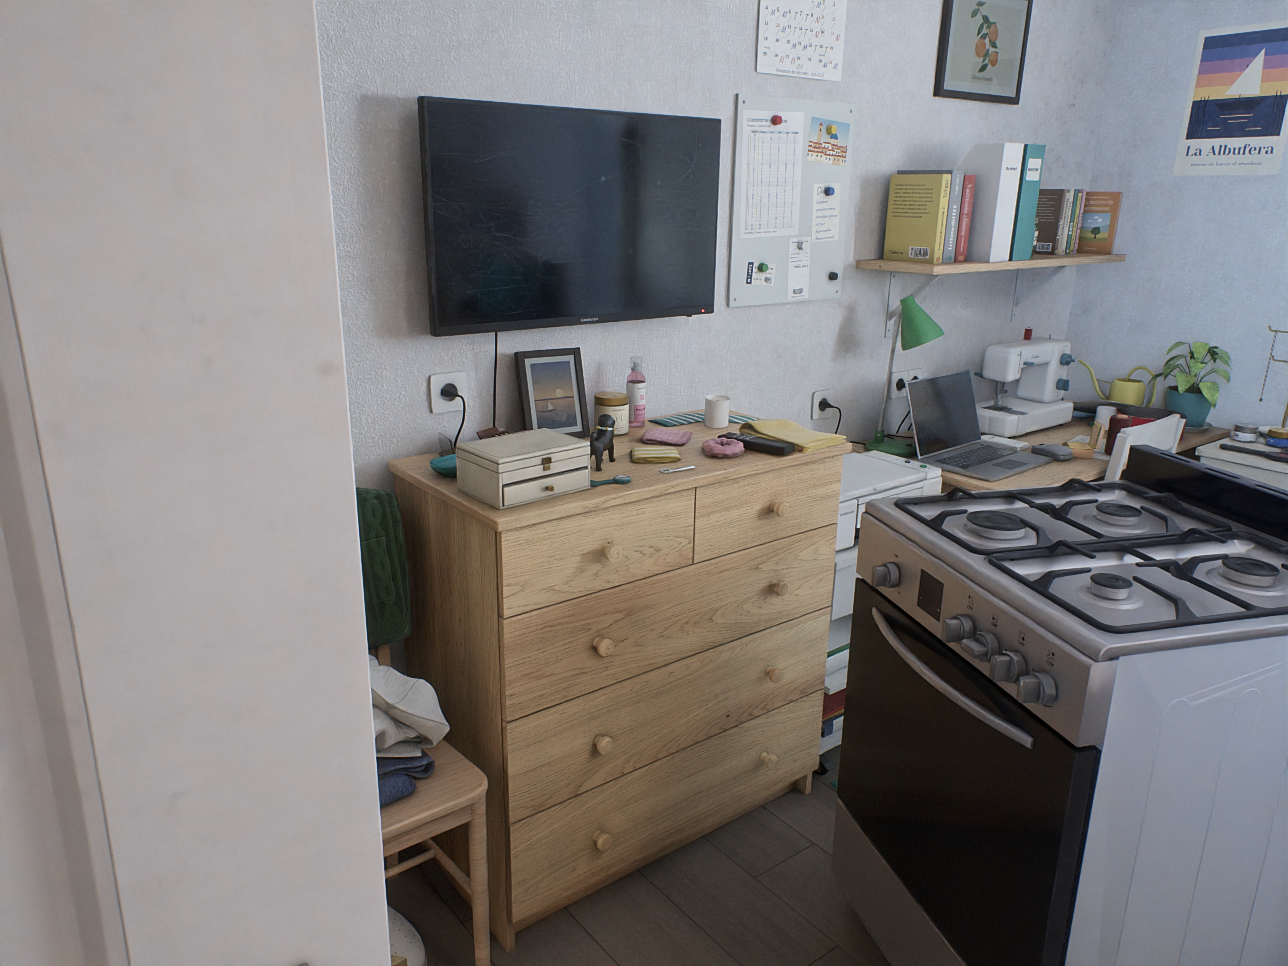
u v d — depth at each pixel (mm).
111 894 402
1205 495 1710
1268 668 1284
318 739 441
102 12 325
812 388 2688
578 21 1966
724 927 1963
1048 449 2675
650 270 2123
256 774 427
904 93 2618
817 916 1997
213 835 422
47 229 330
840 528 2266
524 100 1935
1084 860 1299
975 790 1459
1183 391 2926
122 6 328
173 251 355
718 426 2221
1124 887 1337
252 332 379
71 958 409
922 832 1618
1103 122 3230
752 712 2148
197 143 351
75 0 320
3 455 344
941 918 1579
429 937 1926
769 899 2042
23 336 333
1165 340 3189
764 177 2367
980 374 2978
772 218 2418
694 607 1947
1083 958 1357
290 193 375
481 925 1758
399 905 2010
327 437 408
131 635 380
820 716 2315
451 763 1726
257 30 354
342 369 405
